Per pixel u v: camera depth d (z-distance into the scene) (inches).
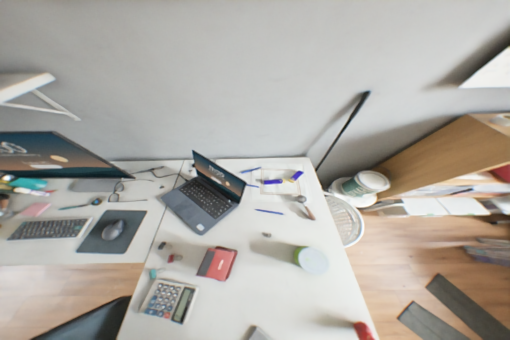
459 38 13.86
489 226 48.13
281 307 17.16
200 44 13.94
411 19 12.57
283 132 26.03
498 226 48.08
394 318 34.91
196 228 22.65
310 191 27.17
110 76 16.54
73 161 20.25
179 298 17.46
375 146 30.70
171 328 16.22
